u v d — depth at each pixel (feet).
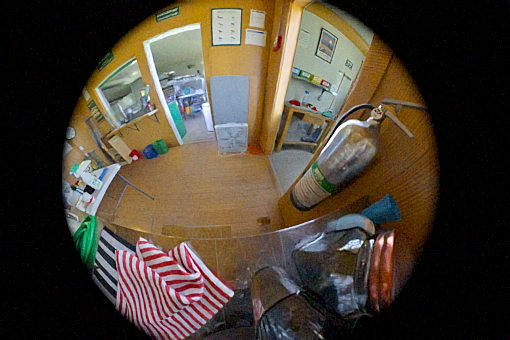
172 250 0.338
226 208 3.377
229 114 4.392
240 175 4.367
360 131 0.436
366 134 0.399
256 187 4.032
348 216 0.448
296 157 5.520
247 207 3.467
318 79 2.623
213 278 0.293
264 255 0.412
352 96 0.597
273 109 3.251
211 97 3.534
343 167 0.655
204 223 2.939
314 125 5.789
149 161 4.582
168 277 0.237
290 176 4.535
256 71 2.966
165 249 0.349
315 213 1.686
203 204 3.373
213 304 0.209
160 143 4.402
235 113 4.406
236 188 3.936
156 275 0.209
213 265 0.356
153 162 4.543
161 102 3.017
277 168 4.802
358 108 0.472
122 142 3.396
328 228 0.495
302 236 0.475
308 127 5.942
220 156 5.083
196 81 9.469
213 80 2.924
